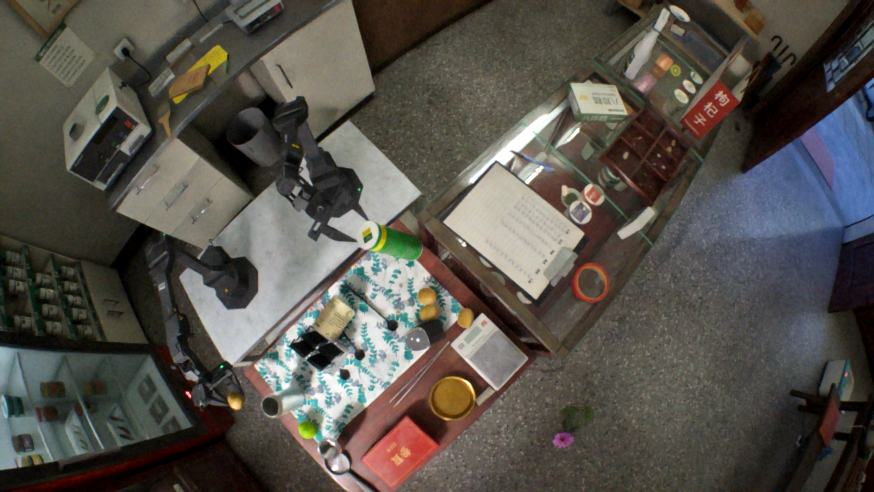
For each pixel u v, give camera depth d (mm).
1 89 459
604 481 1493
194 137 1476
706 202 1814
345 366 970
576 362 1656
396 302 1005
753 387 1519
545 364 1664
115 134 917
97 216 1441
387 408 940
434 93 2039
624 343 1661
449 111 2003
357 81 1785
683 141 828
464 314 947
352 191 1256
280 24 1181
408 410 937
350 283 1023
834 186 1796
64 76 766
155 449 958
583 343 1676
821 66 985
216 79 1131
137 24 937
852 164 1847
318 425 933
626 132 856
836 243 1670
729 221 1778
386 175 1274
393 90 2058
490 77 2055
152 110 1131
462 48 2124
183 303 1812
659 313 1683
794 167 1853
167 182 1252
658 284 1719
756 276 1683
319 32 1312
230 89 1706
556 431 1581
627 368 1630
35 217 1001
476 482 1542
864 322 1344
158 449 982
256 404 1669
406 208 1262
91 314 1349
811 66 1149
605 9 2169
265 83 1641
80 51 764
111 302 1559
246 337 1162
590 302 755
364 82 1835
